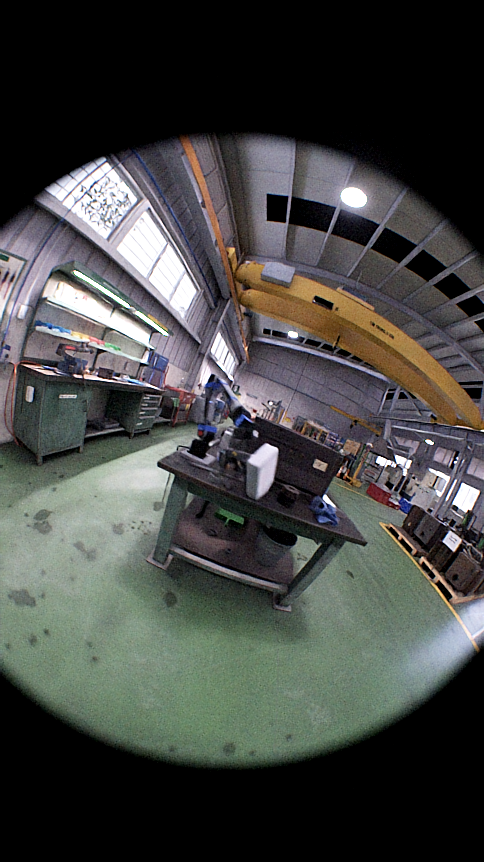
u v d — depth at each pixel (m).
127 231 1.192
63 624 0.417
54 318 1.165
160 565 1.019
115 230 1.075
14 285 0.538
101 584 0.722
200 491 0.887
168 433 3.824
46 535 0.768
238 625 0.798
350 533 0.780
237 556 1.156
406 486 10.809
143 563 0.988
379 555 1.965
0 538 0.518
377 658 0.552
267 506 0.780
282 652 0.662
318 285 3.673
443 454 9.233
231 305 5.068
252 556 1.192
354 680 0.432
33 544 0.659
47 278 0.804
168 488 1.936
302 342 11.341
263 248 3.933
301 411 13.800
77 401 1.467
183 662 0.513
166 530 0.961
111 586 0.743
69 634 0.393
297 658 0.626
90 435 2.009
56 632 0.361
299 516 0.790
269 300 5.203
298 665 0.580
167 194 1.100
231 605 0.923
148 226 1.362
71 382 1.304
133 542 1.105
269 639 0.739
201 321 4.827
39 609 0.398
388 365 4.995
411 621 0.827
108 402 2.725
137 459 2.244
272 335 11.147
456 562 1.244
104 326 1.887
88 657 0.348
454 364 4.845
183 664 0.503
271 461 0.730
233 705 0.343
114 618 0.589
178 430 4.357
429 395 4.837
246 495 0.810
